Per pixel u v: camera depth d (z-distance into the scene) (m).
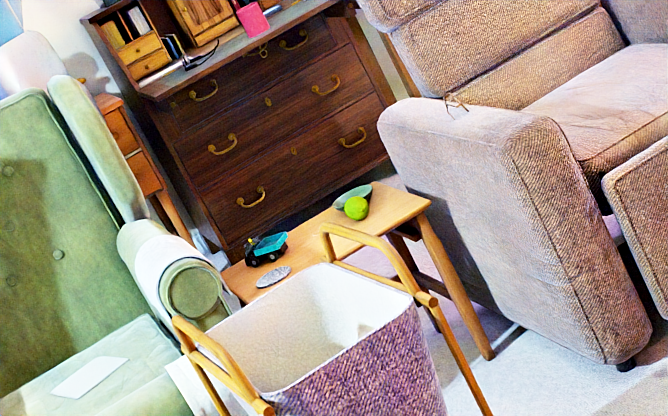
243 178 4.512
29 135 3.091
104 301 3.135
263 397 1.557
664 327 2.731
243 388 1.557
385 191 3.062
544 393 2.718
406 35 3.075
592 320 2.536
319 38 4.524
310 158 4.578
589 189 2.496
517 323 2.959
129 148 4.376
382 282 1.717
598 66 3.046
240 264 3.081
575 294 2.520
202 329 2.610
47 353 3.099
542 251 2.521
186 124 4.421
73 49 4.717
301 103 4.538
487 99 3.100
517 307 2.842
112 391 2.647
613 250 2.527
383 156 4.667
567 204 2.465
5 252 3.074
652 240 2.515
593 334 2.545
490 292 2.968
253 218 4.545
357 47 4.575
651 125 2.577
